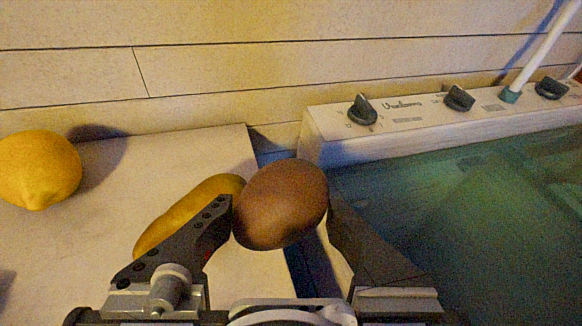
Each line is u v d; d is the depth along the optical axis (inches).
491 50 19.57
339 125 14.67
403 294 5.13
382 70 17.80
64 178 11.11
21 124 13.28
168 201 12.83
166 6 11.57
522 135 20.16
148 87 13.87
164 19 11.90
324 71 16.46
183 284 4.67
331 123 14.71
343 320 4.17
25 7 10.22
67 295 9.79
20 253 10.57
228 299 10.27
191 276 5.05
